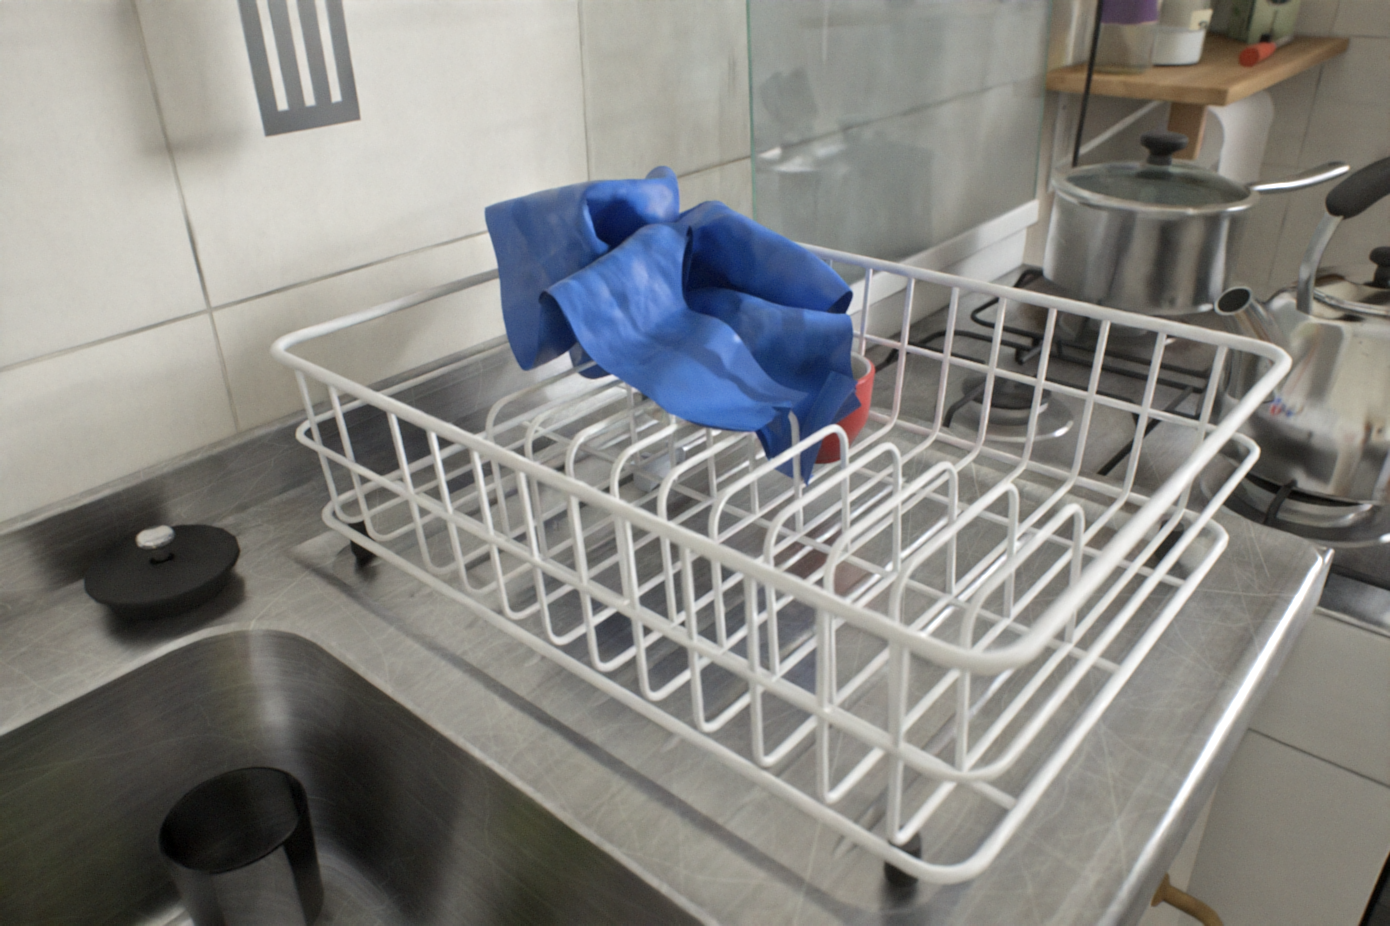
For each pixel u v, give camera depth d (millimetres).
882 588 517
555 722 468
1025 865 389
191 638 523
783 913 373
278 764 560
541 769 437
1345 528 693
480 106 688
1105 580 560
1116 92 1261
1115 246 930
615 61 766
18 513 545
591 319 540
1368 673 617
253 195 590
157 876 537
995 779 436
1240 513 713
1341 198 623
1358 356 633
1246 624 513
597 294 541
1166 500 388
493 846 459
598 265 546
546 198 608
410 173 663
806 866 399
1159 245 914
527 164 732
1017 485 644
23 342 523
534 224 609
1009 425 844
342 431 523
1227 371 680
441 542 607
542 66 716
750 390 536
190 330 585
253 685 542
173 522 596
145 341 568
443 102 665
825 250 669
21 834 482
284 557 584
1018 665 310
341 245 641
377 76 626
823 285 585
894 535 518
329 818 569
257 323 614
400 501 602
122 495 569
